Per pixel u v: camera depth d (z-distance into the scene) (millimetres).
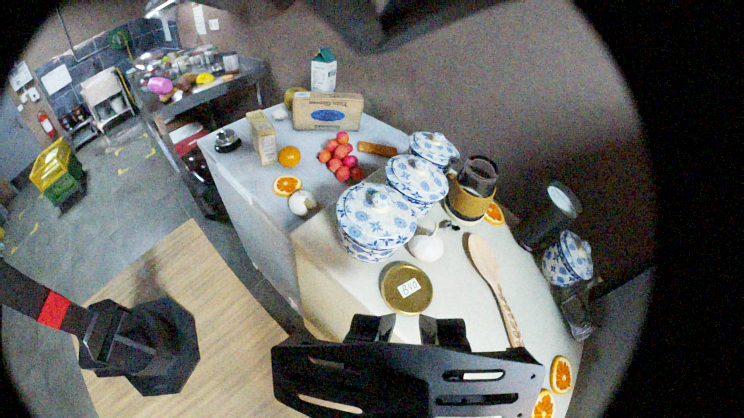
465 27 397
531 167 485
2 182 1471
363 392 113
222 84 1003
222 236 1468
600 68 186
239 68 1155
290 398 113
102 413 248
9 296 94
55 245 1331
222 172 587
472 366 77
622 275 311
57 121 1940
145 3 1849
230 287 447
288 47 915
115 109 2441
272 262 841
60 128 2042
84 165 2045
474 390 75
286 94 729
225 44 1254
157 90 862
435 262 346
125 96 2405
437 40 481
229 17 1032
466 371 89
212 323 400
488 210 414
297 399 111
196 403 306
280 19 819
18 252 1224
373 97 793
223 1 942
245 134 691
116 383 296
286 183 545
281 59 1004
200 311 412
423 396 75
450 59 494
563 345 237
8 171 1515
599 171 308
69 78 1728
